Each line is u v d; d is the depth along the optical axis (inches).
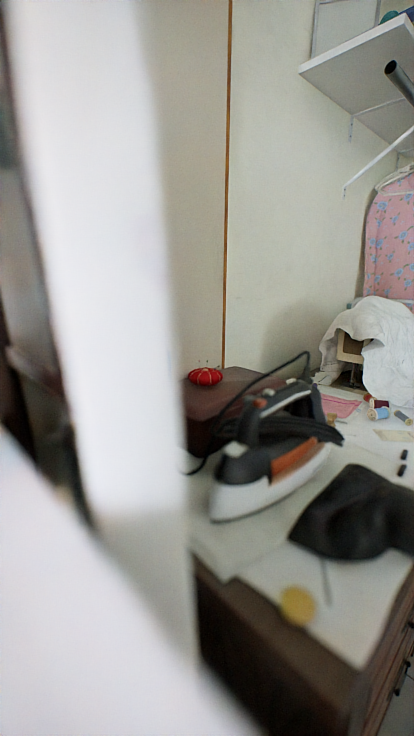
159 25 26.08
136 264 6.74
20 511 7.56
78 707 4.13
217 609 14.87
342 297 61.07
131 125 6.13
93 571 6.03
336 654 12.31
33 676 4.45
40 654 4.71
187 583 9.94
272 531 17.86
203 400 25.64
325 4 39.60
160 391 7.74
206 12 28.71
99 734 3.89
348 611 13.80
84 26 5.53
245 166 37.45
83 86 5.74
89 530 15.24
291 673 12.11
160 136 28.01
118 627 5.07
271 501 19.64
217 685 26.09
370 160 58.06
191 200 31.53
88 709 4.11
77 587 5.72
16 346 16.66
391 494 16.55
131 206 6.44
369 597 14.39
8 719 3.99
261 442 20.86
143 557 8.89
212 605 15.11
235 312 41.20
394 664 25.34
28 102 5.73
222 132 32.50
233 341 42.03
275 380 30.66
